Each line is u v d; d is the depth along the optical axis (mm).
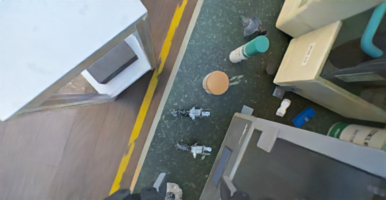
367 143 377
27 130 1008
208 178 397
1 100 310
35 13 299
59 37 312
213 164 415
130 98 1092
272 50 397
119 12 324
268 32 388
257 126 289
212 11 357
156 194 111
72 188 1113
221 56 376
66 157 1075
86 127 1069
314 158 340
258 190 326
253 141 306
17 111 321
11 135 996
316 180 350
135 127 1127
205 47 366
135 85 1085
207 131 398
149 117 1135
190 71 368
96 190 1145
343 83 331
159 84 1114
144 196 108
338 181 363
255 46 279
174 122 379
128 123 1115
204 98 384
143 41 474
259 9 375
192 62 366
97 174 1129
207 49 367
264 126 272
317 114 452
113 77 896
